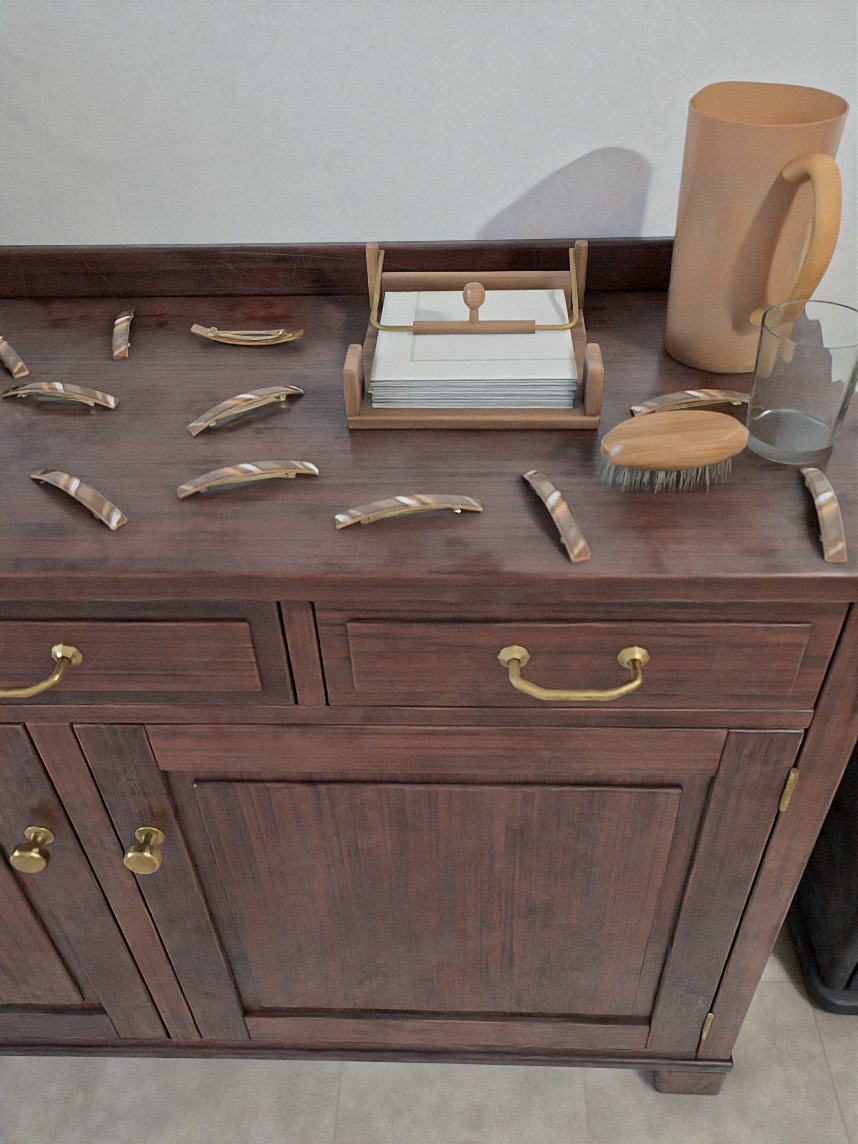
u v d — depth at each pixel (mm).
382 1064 1197
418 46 813
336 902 910
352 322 883
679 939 927
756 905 884
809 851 824
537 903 898
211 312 907
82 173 893
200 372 817
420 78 829
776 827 805
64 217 920
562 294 826
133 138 871
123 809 819
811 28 796
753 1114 1143
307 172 884
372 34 809
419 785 791
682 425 649
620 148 861
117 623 667
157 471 702
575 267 834
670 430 645
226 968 1001
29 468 710
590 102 837
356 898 904
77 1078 1198
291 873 880
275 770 777
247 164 881
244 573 611
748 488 663
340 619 661
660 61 814
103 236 931
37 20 812
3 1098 1183
